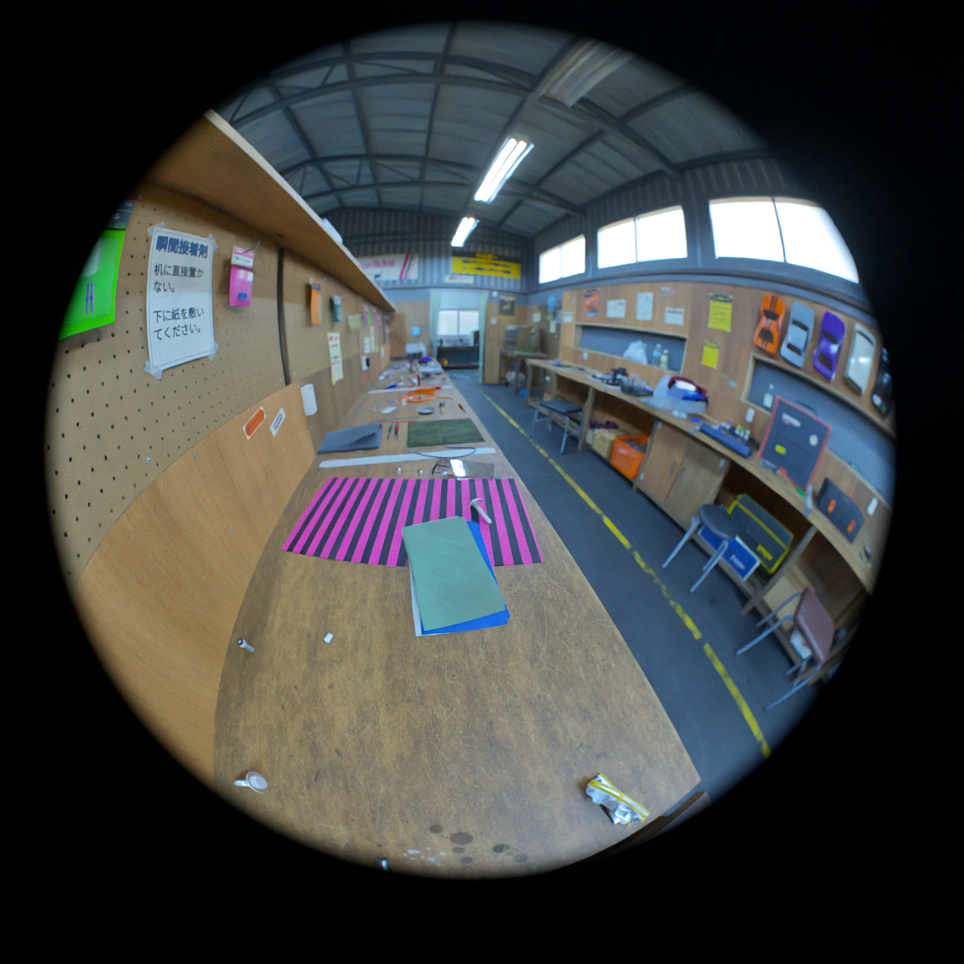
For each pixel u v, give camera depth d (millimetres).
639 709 133
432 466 677
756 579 642
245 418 342
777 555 486
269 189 138
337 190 1501
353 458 703
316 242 421
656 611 830
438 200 2773
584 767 83
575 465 2182
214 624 153
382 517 482
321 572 340
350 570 356
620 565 1146
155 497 115
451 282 4123
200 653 97
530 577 363
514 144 832
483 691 199
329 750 92
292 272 440
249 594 256
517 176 1883
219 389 258
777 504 710
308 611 269
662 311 1609
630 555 1200
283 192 165
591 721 141
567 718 153
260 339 369
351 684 186
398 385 1628
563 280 3244
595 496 1751
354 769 78
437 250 3754
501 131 999
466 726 155
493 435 2754
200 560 176
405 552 404
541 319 4199
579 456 2345
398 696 185
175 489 155
